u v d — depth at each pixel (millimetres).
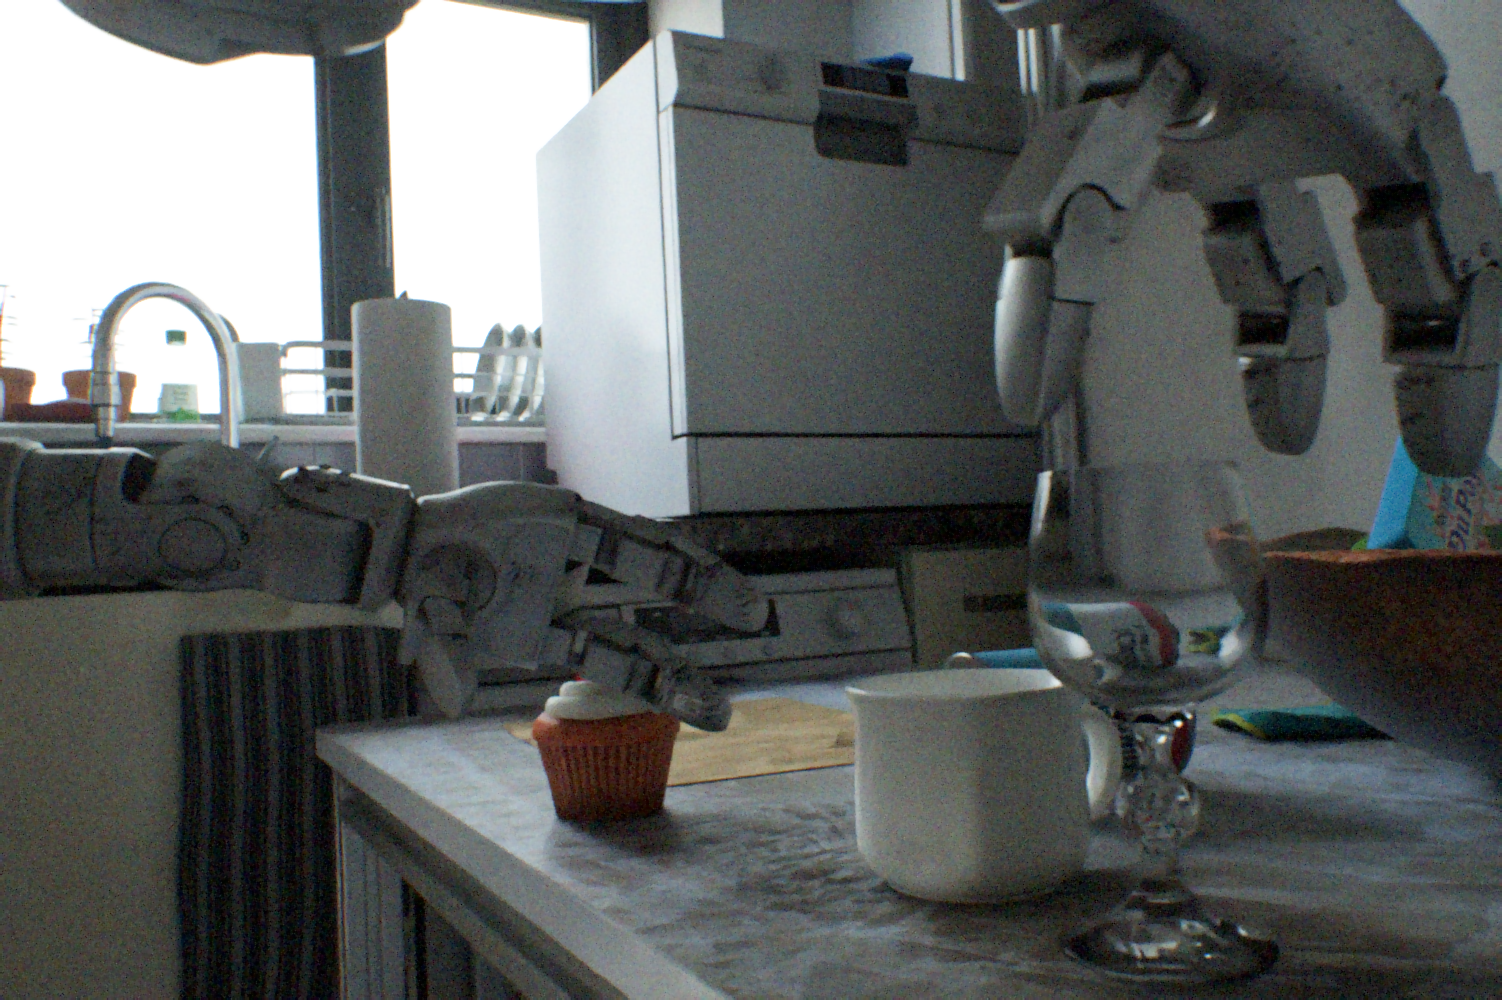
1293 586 558
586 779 608
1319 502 1183
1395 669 530
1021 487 1682
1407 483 559
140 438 1632
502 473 1875
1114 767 507
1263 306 379
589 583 1390
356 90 2115
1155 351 1353
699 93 1466
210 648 1080
